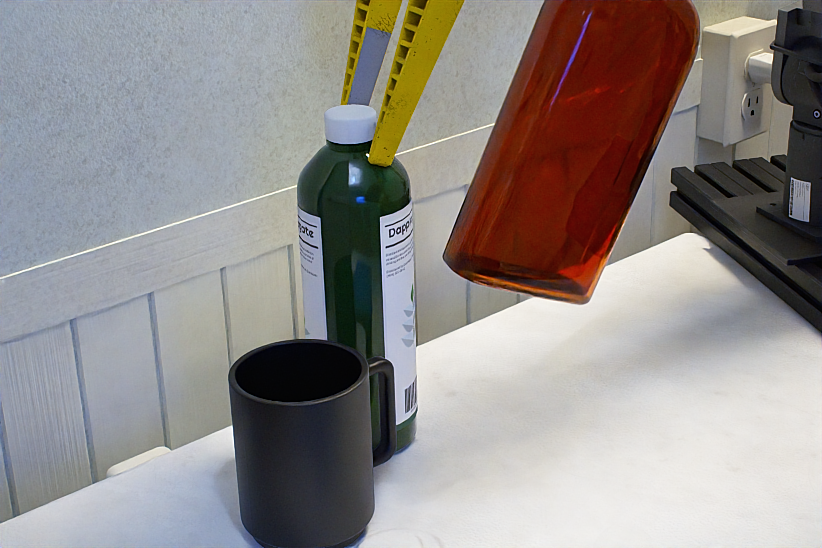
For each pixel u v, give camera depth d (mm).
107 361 998
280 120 1039
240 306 1064
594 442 964
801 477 918
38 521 894
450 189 1176
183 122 983
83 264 960
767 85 1372
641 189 1350
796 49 1147
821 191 1155
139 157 968
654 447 956
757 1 1387
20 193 916
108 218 966
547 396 1023
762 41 1345
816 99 1119
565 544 857
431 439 973
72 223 948
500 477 927
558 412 1002
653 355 1077
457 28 1130
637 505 893
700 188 1285
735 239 1236
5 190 908
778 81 1157
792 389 1024
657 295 1174
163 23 949
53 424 984
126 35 933
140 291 998
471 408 1010
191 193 1005
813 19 1132
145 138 966
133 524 888
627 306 1157
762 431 972
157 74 957
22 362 952
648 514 884
